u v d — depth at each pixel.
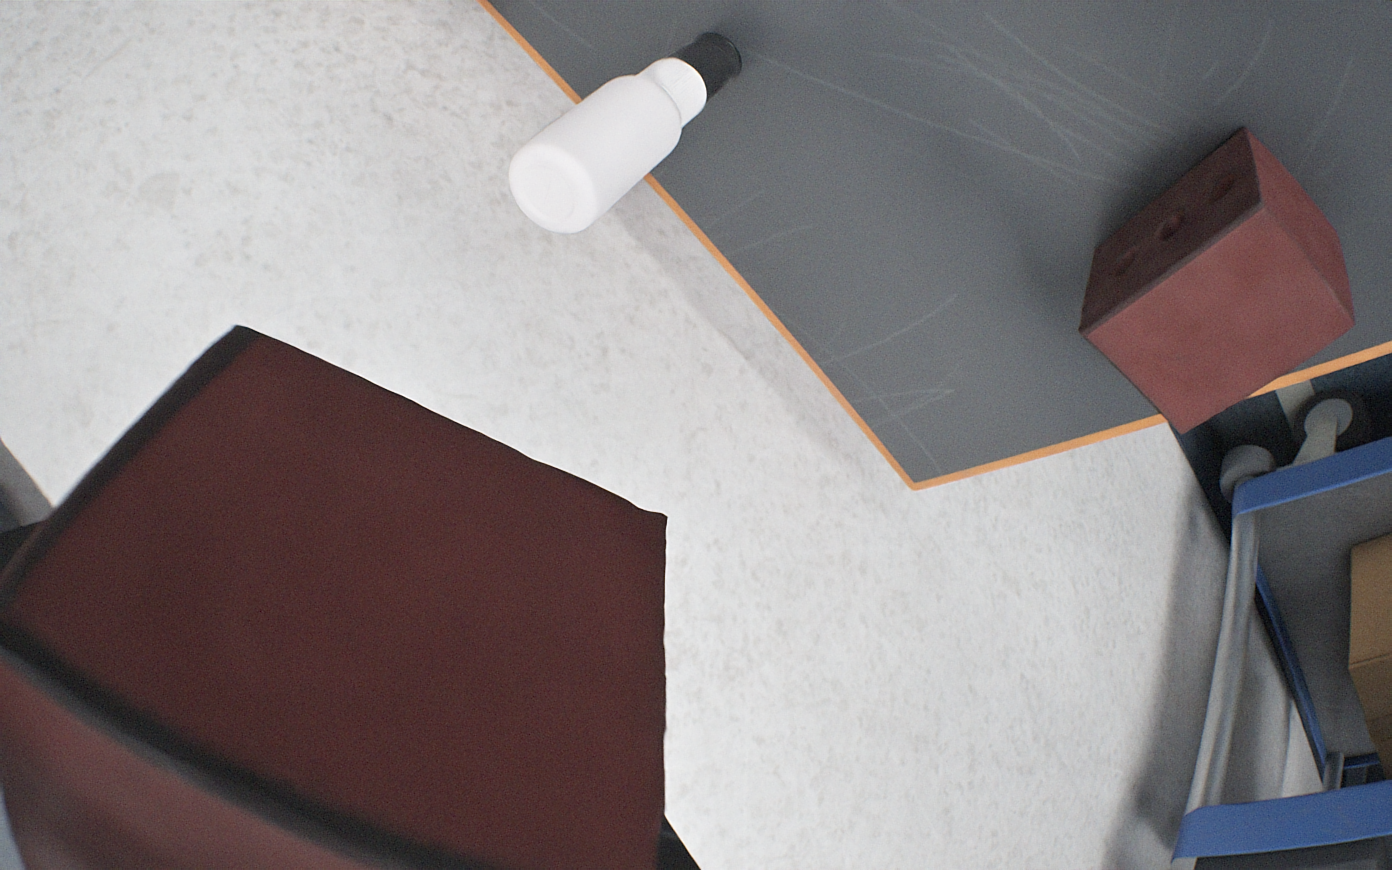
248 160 0.290
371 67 0.334
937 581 0.475
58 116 0.237
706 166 0.324
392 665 0.057
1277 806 0.433
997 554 0.519
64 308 0.233
